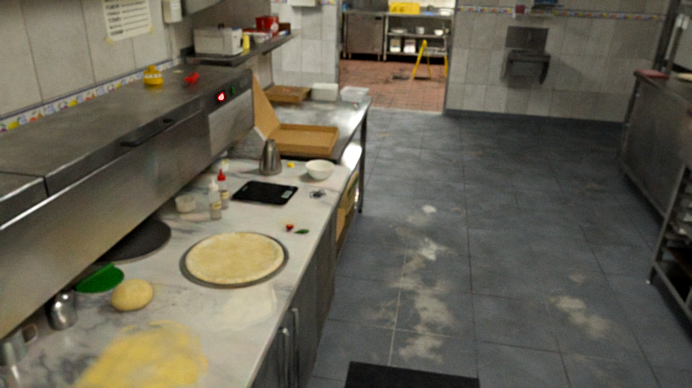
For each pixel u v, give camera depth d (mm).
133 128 1372
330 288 2449
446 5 9605
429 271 3128
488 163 4863
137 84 1855
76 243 1180
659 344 2582
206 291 1403
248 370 1143
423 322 2682
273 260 1543
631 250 3439
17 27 1422
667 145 3635
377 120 6063
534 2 5536
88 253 1226
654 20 5537
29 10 1457
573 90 5979
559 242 3508
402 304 2817
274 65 6514
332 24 6176
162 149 1516
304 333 1868
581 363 2440
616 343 2579
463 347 2517
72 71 1654
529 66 5571
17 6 1414
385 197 4089
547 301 2884
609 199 4191
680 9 3974
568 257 3330
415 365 2394
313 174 2109
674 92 3586
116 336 1230
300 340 1812
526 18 5760
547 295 2937
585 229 3695
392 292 2916
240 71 2123
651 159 3872
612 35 5671
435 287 2975
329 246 2312
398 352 2470
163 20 2161
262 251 1592
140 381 1103
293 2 6005
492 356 2465
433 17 9056
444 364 2406
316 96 3350
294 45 6363
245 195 1938
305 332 1884
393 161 4833
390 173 4556
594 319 2750
